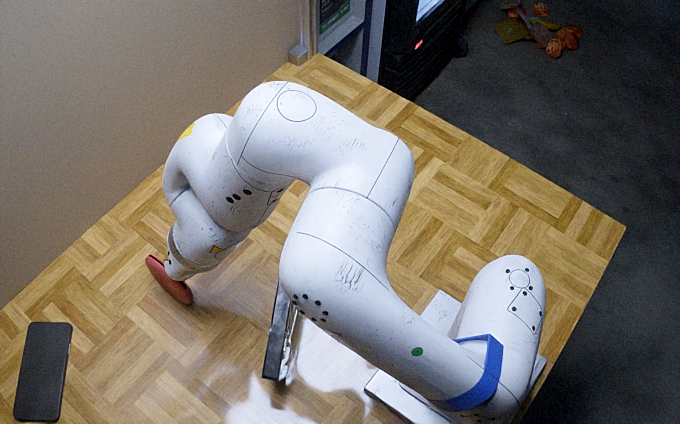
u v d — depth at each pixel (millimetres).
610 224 951
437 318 831
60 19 653
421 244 917
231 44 968
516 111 2145
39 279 853
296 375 789
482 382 473
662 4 2652
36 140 723
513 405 500
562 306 861
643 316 1675
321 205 453
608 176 1985
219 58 962
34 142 721
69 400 749
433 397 492
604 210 1899
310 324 834
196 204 643
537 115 2139
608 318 1670
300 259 431
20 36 617
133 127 876
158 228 915
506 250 915
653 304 1699
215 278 869
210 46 925
